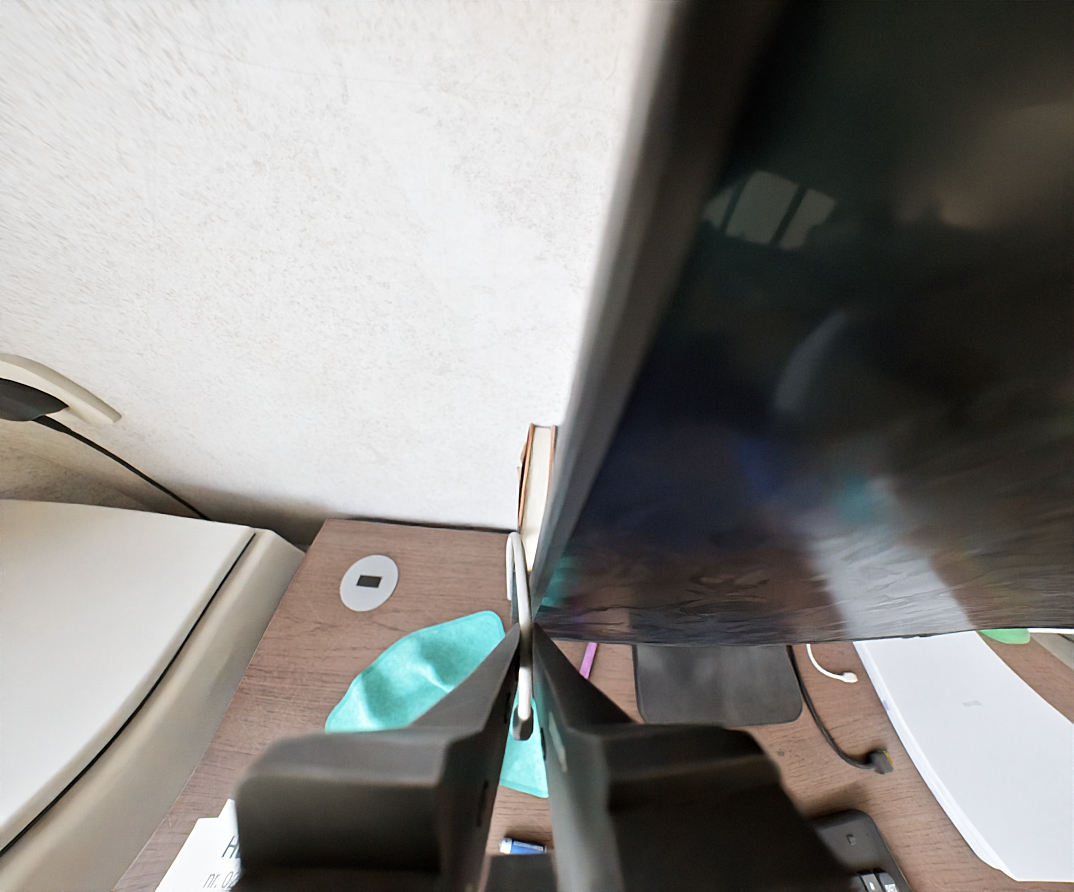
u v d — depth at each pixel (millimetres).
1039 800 244
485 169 125
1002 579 86
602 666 315
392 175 125
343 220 139
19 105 102
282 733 230
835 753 266
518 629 99
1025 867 214
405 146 116
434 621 324
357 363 215
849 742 274
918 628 202
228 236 139
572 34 87
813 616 135
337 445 294
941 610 137
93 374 210
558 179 128
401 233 147
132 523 287
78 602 227
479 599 349
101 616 223
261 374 220
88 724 179
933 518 51
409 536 391
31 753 170
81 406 227
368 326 191
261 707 239
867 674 328
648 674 304
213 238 138
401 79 96
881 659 326
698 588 93
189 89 95
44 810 166
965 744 265
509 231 147
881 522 53
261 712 236
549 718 65
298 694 253
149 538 280
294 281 164
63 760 168
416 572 359
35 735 174
